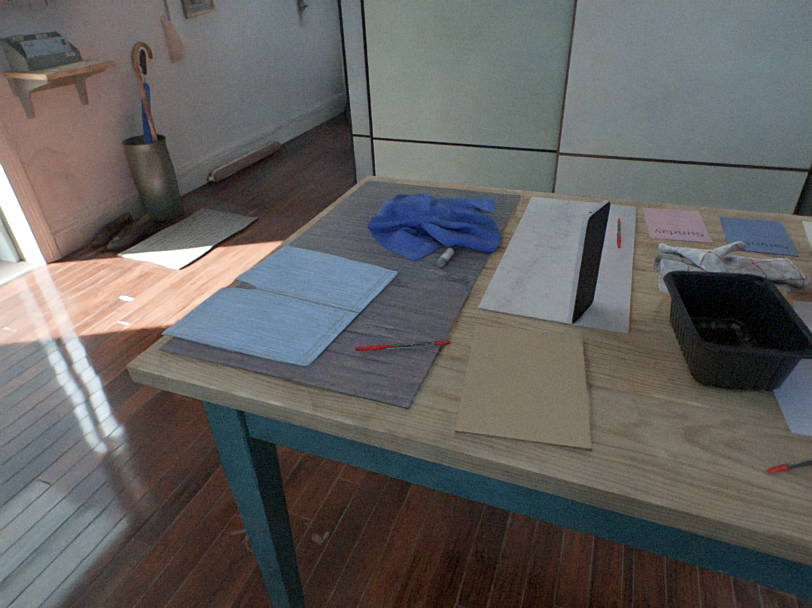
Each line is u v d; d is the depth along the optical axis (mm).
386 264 955
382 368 711
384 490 1457
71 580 1277
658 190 2488
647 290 857
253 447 847
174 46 3131
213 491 1475
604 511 644
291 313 825
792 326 652
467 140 2716
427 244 994
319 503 1429
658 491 539
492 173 2757
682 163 2395
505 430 609
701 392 657
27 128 2488
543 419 622
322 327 791
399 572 1262
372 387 680
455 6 2426
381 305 841
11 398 1829
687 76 2226
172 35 3099
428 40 2539
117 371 1931
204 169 3550
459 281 896
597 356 722
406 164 2901
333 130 4615
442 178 2868
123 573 1286
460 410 639
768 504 524
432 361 720
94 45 2727
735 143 2287
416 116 2746
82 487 1504
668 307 815
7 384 1892
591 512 652
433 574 1256
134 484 1505
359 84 2799
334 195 3324
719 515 515
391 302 848
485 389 668
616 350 731
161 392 1827
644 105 2333
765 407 633
